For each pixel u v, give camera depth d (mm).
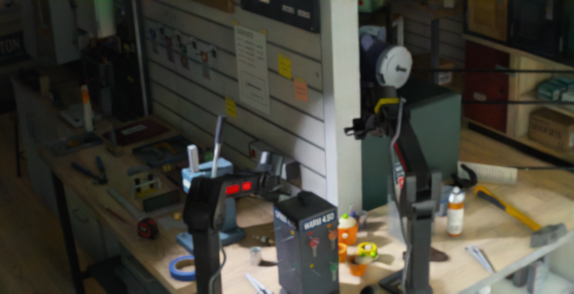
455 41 5928
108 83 3924
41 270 4153
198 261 1936
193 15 3184
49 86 4206
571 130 4876
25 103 4433
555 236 2412
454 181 2820
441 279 2290
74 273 3723
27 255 4300
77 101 4114
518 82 5023
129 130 3558
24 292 3958
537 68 5077
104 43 3954
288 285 2218
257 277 2358
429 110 2903
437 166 3023
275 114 2857
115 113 3904
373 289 2174
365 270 2338
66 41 4279
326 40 2477
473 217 2607
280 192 2287
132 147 3427
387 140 2829
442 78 5609
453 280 2281
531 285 2669
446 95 2961
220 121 2486
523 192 2743
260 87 2889
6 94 6342
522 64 4974
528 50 4849
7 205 4866
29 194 4996
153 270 2556
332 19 2426
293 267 2164
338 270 2210
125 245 2734
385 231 2562
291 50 2677
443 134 2986
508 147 5279
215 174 2540
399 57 2974
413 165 1889
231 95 3095
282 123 2834
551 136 4976
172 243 2677
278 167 2176
